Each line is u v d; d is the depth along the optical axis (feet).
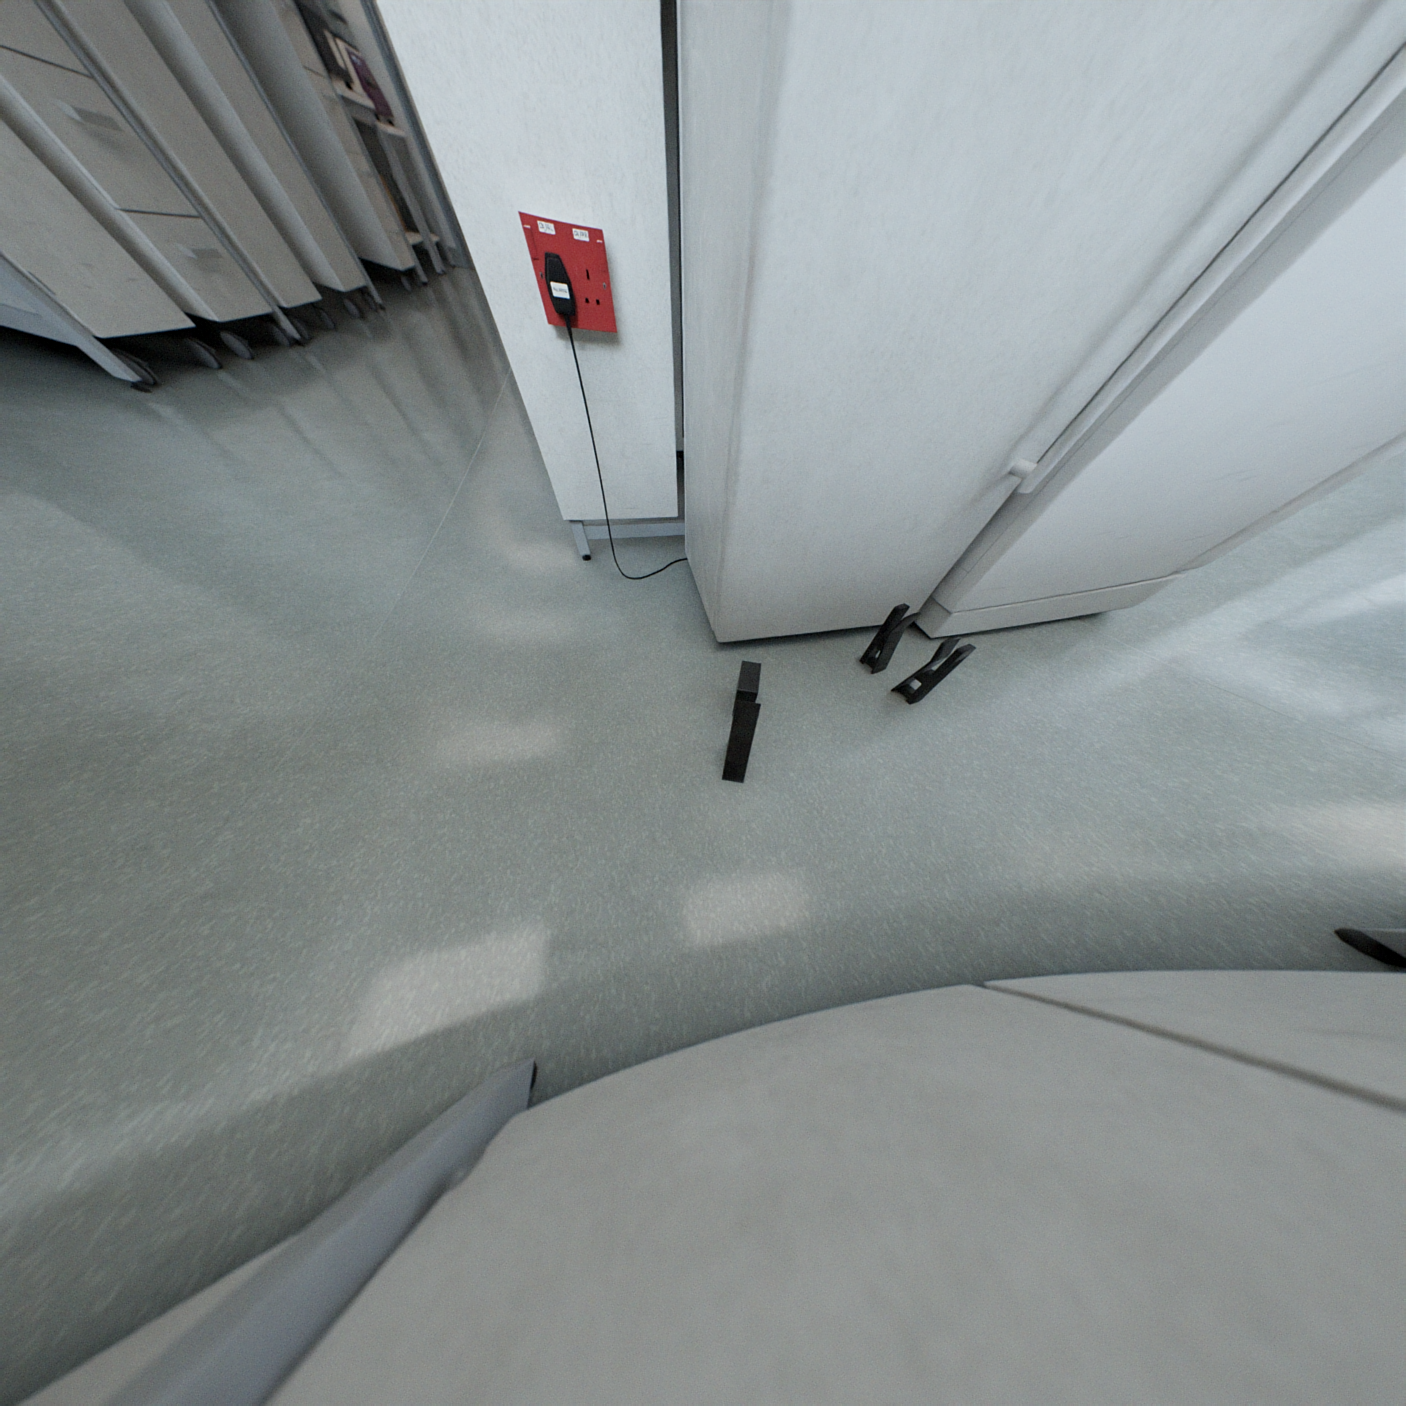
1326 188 1.659
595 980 1.512
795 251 1.357
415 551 3.747
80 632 2.722
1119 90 1.391
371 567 3.499
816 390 1.616
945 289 1.524
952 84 1.277
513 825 1.923
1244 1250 0.458
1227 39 1.413
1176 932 1.761
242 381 5.984
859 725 2.443
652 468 3.185
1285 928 1.816
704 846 1.872
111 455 4.188
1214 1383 0.368
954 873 1.836
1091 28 1.311
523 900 1.694
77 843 1.909
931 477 2.037
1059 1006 1.092
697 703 2.537
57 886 1.807
